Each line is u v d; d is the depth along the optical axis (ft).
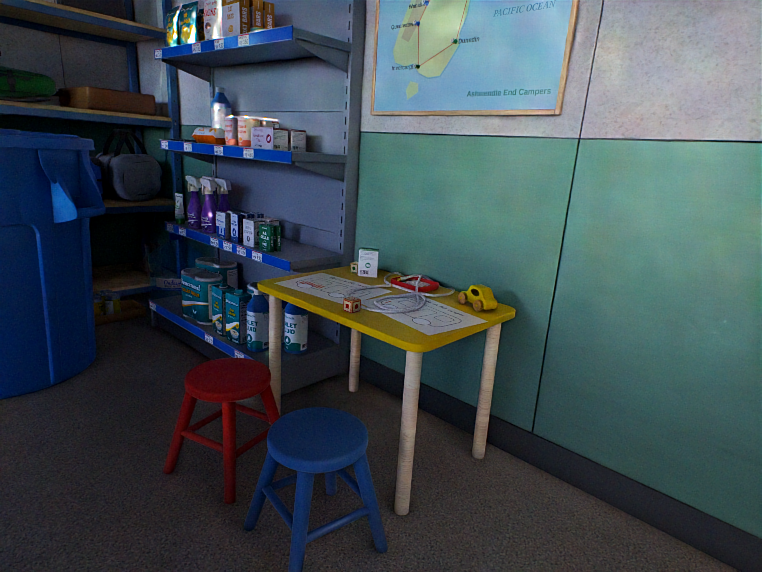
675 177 3.777
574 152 4.253
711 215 3.660
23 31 8.413
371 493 3.672
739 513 3.837
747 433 3.719
